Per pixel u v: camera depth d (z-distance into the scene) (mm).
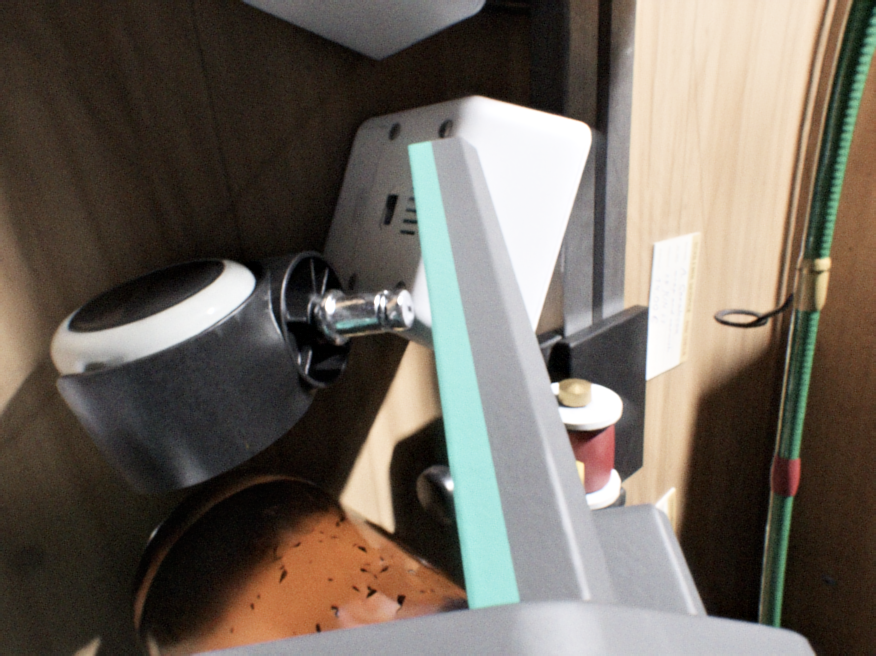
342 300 152
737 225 427
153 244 166
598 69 229
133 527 178
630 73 244
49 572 166
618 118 245
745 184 422
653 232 350
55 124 146
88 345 126
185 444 131
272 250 190
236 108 174
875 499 518
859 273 478
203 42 164
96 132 152
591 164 239
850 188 468
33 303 150
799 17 418
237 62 171
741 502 558
